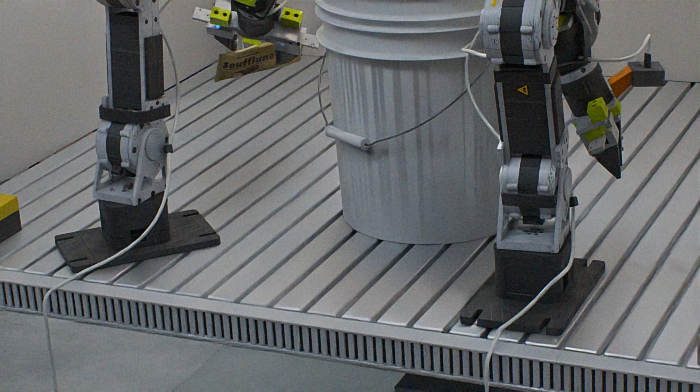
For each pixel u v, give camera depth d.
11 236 2.313
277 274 2.129
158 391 3.575
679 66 2.810
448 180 2.156
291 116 2.762
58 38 2.632
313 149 2.593
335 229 2.266
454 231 2.187
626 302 1.985
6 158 2.536
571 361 1.852
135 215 2.199
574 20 2.069
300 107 2.806
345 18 2.121
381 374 3.079
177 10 2.964
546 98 1.882
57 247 2.276
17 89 2.544
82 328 3.908
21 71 2.549
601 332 1.911
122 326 2.112
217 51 3.116
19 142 2.563
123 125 2.181
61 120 2.663
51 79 2.625
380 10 2.079
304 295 2.061
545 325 1.936
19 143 2.563
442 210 2.173
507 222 1.997
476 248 2.172
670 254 2.115
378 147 2.162
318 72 3.002
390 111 2.130
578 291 1.998
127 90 2.191
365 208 2.220
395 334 1.945
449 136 2.132
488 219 2.198
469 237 2.195
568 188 1.967
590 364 1.842
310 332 1.992
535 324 1.918
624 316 1.965
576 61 2.062
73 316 2.145
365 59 2.120
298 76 2.985
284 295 2.082
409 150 2.144
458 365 1.915
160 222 2.216
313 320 1.996
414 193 2.167
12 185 2.516
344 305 2.026
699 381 1.788
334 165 2.526
